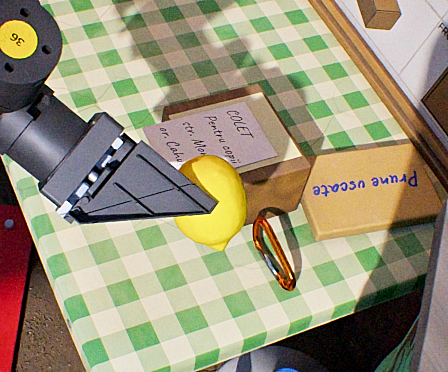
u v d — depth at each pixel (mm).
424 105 1029
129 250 900
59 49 585
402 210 956
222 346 850
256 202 907
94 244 898
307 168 900
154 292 874
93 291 865
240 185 687
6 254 1736
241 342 858
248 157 893
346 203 952
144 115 1011
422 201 968
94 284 870
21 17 579
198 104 930
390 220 946
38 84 585
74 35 1075
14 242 1755
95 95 1020
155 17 1112
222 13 1133
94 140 629
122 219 641
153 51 1075
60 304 876
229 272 900
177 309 866
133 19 1105
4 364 1595
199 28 1110
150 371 824
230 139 905
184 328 854
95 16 1100
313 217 935
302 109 1049
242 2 1151
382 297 926
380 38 1079
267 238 931
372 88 1087
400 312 1281
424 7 1026
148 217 648
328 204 948
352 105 1065
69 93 1017
